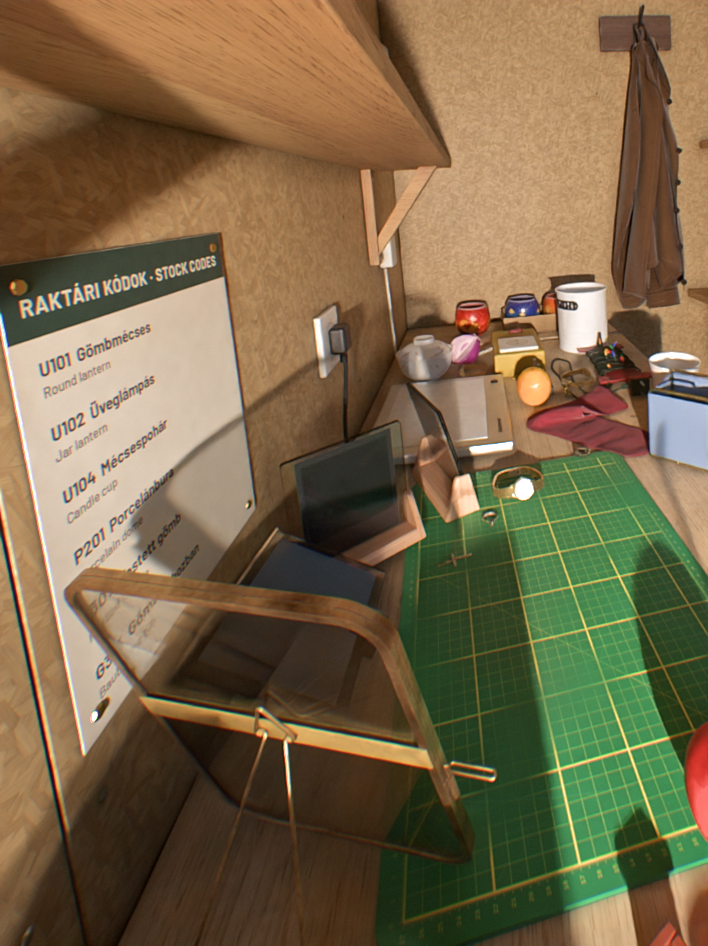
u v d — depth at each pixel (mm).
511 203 1530
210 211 432
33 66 213
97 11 160
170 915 283
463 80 1471
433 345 1073
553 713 377
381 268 1186
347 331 718
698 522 584
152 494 329
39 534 248
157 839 313
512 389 1011
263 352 516
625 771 337
